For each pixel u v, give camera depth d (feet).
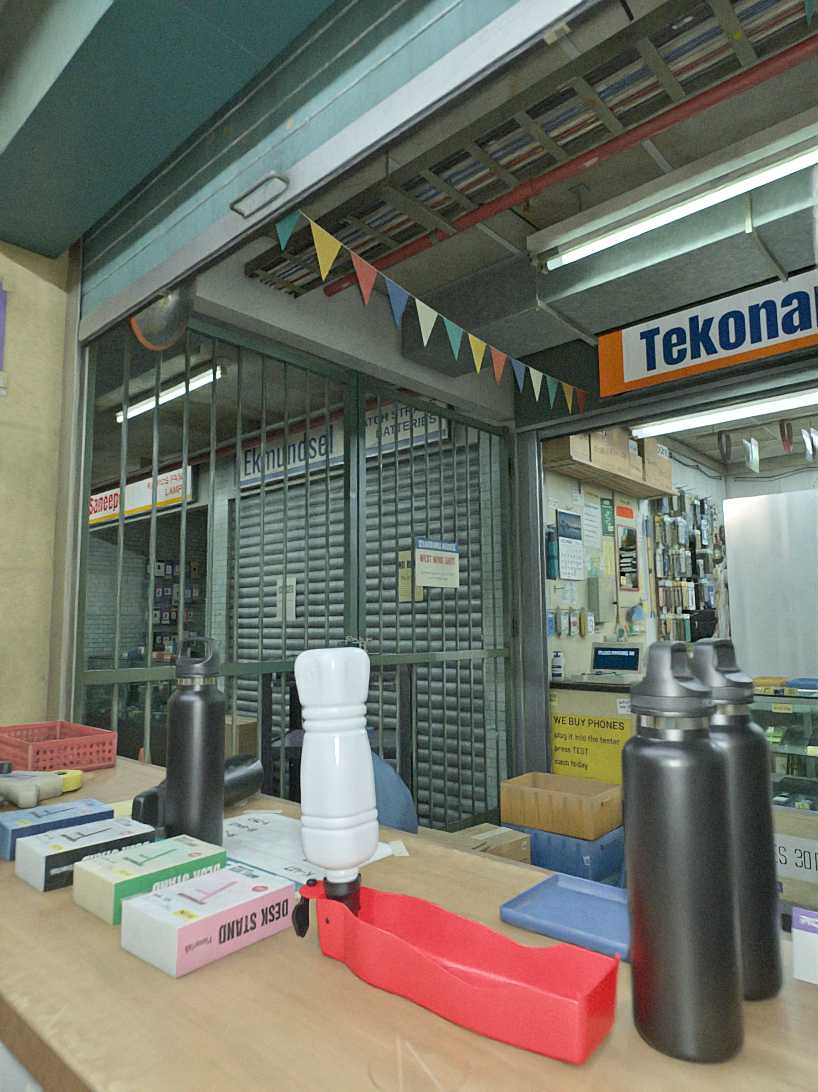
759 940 1.715
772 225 6.558
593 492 13.680
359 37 3.744
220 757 2.902
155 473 6.932
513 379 11.816
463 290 8.995
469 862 2.749
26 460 5.909
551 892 2.409
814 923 1.856
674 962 1.496
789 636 11.034
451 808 12.198
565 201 7.441
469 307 8.904
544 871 2.642
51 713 5.783
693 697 1.572
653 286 7.726
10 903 2.379
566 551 12.594
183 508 7.135
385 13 3.607
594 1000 1.503
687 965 1.485
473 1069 1.469
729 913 1.512
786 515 11.180
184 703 2.845
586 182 7.124
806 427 16.178
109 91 4.258
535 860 9.522
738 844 1.741
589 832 9.045
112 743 4.695
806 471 18.453
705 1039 1.463
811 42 5.021
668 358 9.773
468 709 12.105
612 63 4.869
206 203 4.730
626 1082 1.424
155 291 5.117
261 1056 1.520
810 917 1.867
